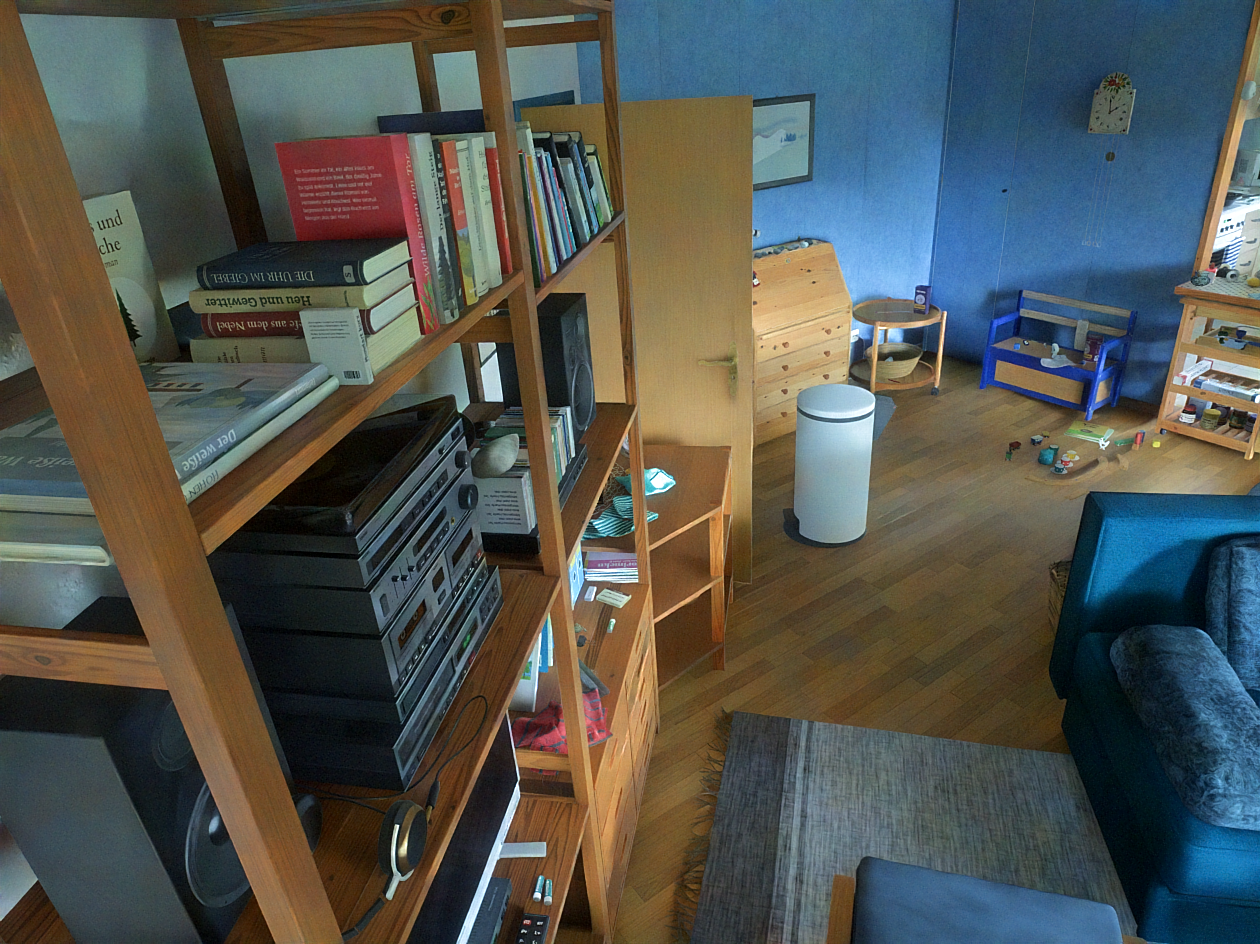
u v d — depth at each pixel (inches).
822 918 86.70
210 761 24.95
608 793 80.43
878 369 210.83
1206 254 175.28
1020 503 160.84
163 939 35.17
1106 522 93.54
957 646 124.43
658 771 106.55
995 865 90.82
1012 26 192.98
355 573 38.81
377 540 40.15
